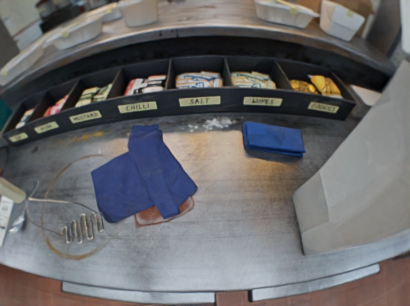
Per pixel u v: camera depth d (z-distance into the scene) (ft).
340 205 0.594
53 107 1.305
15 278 3.403
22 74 1.085
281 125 1.204
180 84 1.235
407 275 3.011
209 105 1.183
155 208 0.986
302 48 1.474
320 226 0.729
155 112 1.218
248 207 0.973
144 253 0.895
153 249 0.902
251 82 1.229
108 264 0.873
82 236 0.927
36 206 1.021
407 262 3.160
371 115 0.372
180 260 0.878
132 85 1.299
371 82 1.618
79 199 1.028
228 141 1.151
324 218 0.702
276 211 0.959
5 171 1.187
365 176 0.458
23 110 1.325
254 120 1.224
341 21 0.895
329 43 1.006
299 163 1.074
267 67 1.316
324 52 1.451
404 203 0.298
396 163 0.326
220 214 0.964
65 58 1.068
